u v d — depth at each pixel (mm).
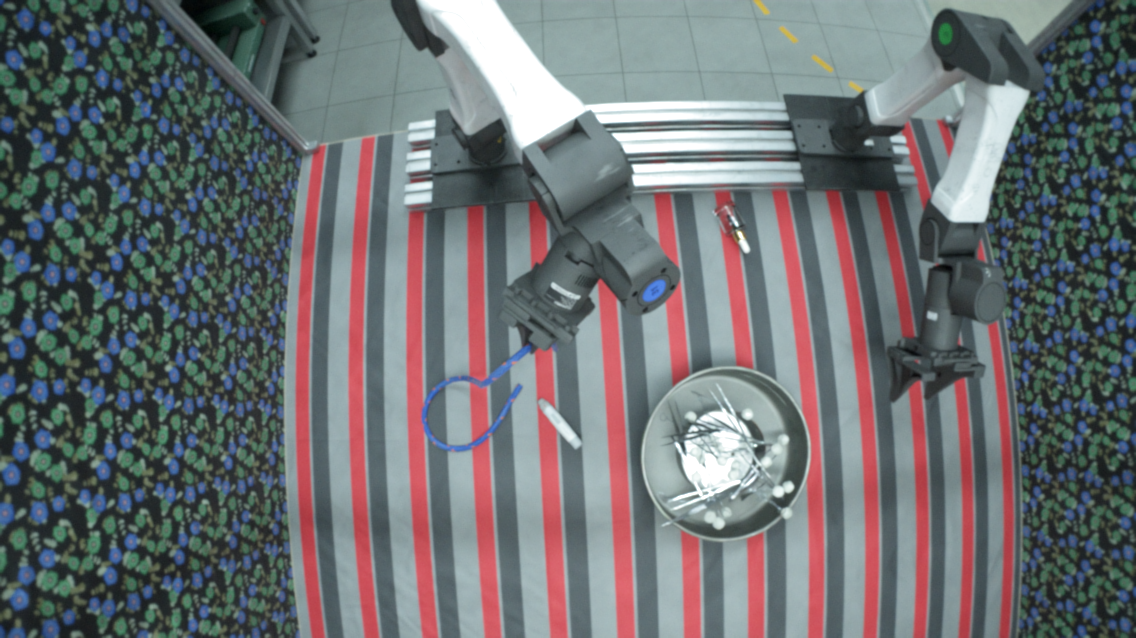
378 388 835
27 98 324
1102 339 555
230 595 604
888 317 810
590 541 772
